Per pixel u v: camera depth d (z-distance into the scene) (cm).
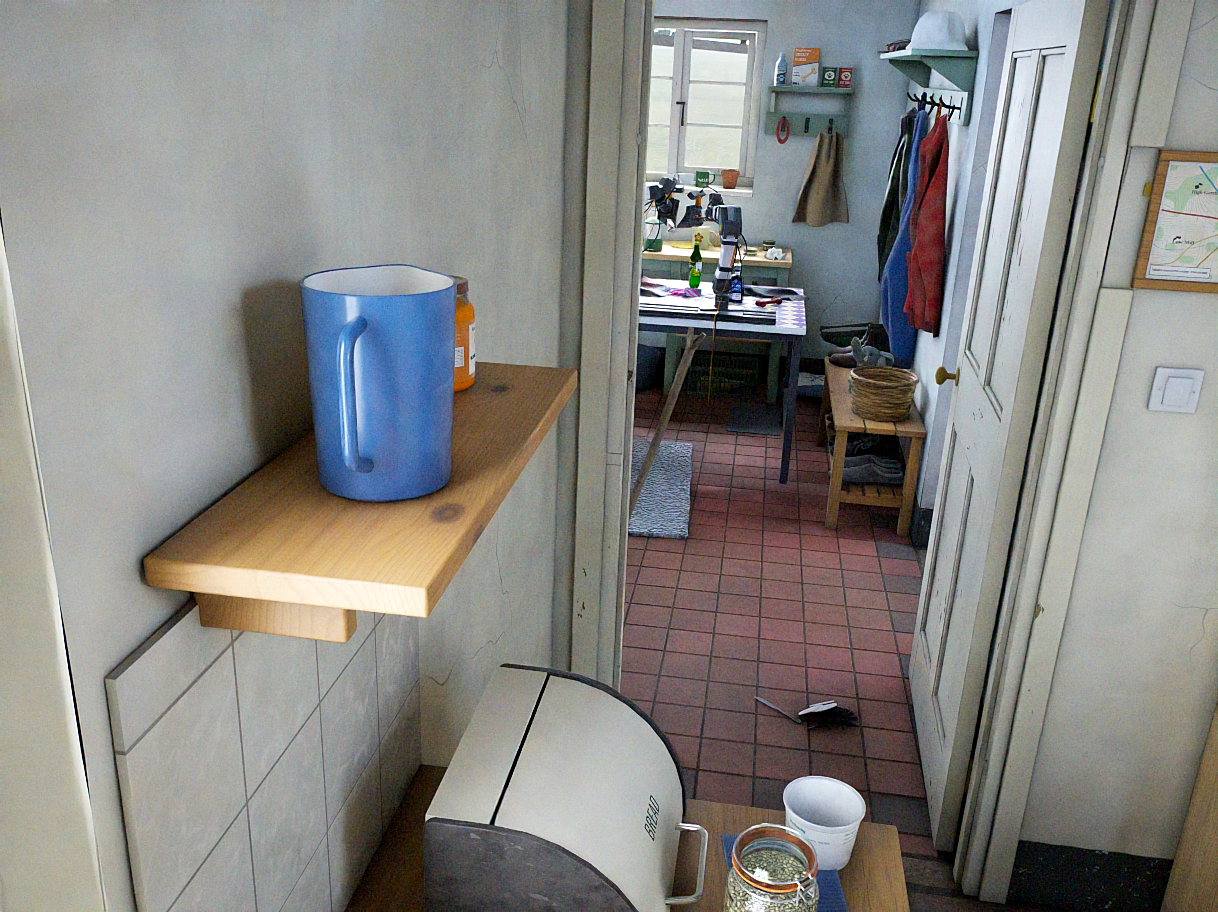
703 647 352.4
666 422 284.4
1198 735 227.9
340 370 72.9
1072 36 203.9
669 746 130.0
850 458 462.1
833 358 517.9
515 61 161.5
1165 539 214.7
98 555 67.4
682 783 131.4
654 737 128.4
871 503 442.5
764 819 133.2
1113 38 190.0
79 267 63.1
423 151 122.3
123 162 66.1
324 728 105.6
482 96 145.5
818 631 365.5
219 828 85.0
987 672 293.8
